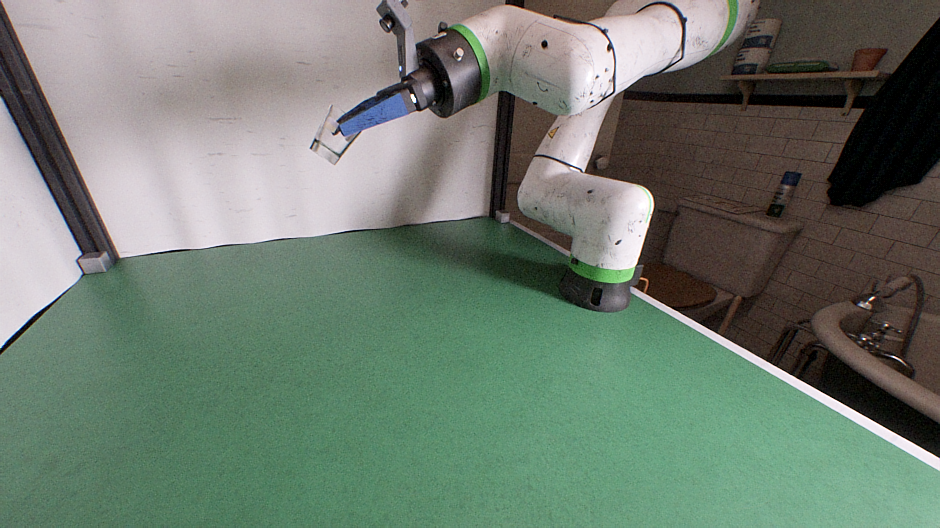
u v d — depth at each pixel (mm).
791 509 368
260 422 436
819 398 520
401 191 1080
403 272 826
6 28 601
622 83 469
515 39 452
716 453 425
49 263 659
